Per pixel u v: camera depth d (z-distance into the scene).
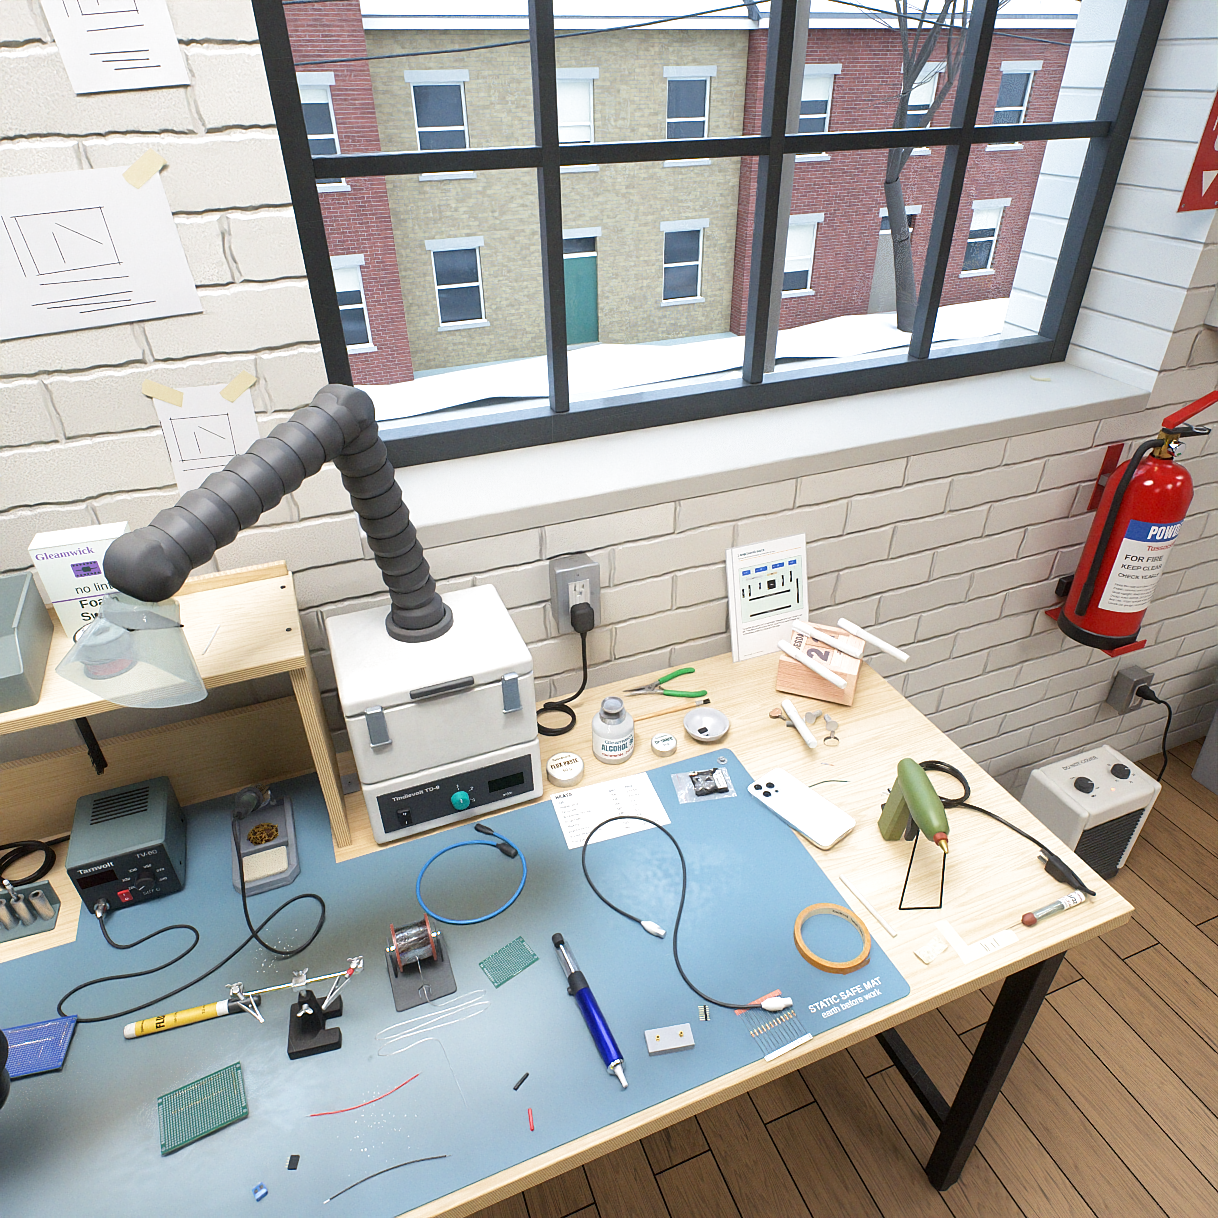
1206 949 1.884
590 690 1.416
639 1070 0.880
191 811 1.194
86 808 1.073
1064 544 1.749
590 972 0.976
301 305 0.976
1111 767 1.907
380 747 1.043
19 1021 0.933
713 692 1.408
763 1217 1.458
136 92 0.823
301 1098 0.860
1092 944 1.898
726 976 0.969
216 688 1.187
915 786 1.022
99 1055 0.900
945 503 1.552
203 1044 0.909
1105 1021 1.746
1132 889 2.022
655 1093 0.860
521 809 1.190
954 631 1.761
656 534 1.339
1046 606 1.838
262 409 1.019
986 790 1.213
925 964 0.981
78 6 0.775
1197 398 1.668
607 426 1.442
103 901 1.029
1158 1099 1.615
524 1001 0.946
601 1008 0.938
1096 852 1.913
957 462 1.509
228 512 0.784
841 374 1.570
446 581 1.238
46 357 0.908
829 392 1.581
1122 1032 1.726
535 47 1.126
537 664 1.384
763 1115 1.598
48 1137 0.832
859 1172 1.515
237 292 0.945
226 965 0.989
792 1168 1.521
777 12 1.220
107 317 0.908
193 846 1.140
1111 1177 1.503
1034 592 1.796
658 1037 0.897
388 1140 0.826
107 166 0.844
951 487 1.536
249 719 1.183
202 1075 0.881
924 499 1.525
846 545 1.511
